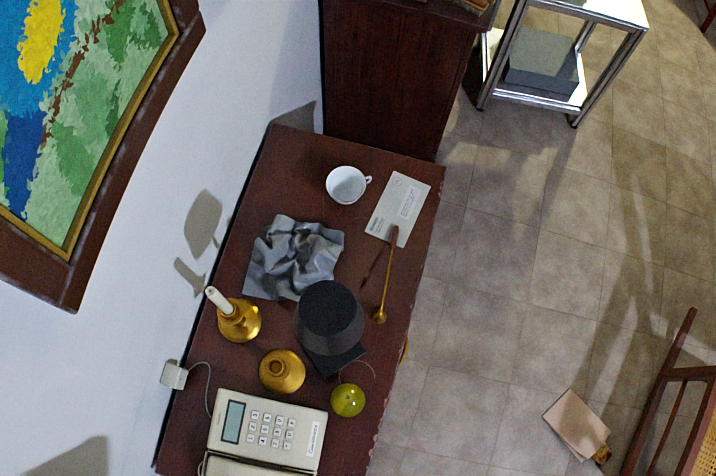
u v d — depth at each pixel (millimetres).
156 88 582
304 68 1401
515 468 1644
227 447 894
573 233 1947
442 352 1781
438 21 1233
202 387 1002
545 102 1984
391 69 1486
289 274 1076
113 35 478
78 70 439
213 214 1019
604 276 1891
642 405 1720
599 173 2043
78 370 604
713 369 1376
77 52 427
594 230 1955
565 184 2017
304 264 1066
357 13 1293
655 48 2330
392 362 1035
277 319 1056
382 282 1090
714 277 1905
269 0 949
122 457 796
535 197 1991
